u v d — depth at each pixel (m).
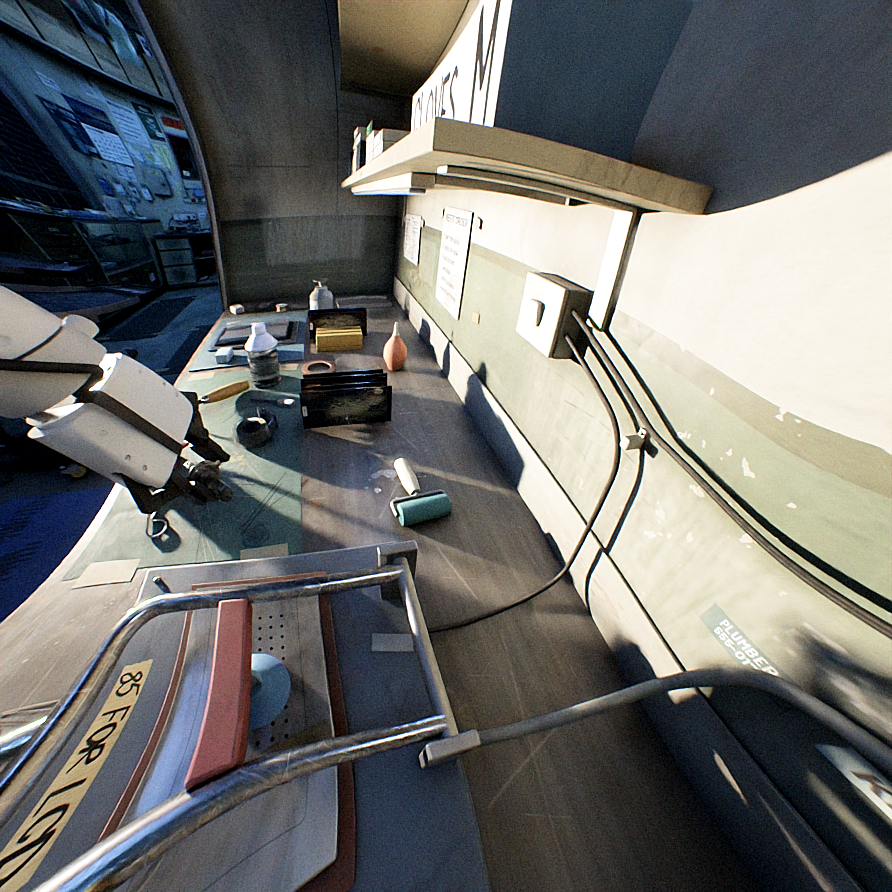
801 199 0.172
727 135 0.199
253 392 0.718
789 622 0.192
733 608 0.223
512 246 0.494
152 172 3.638
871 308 0.154
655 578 0.301
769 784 0.216
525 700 0.310
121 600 0.336
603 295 0.327
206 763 0.157
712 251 0.213
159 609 0.221
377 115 0.975
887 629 0.151
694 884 0.233
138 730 0.211
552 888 0.219
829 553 0.173
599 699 0.255
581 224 0.344
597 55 0.174
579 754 0.271
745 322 0.200
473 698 0.310
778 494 0.192
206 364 0.802
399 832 0.185
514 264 0.498
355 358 0.882
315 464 0.563
